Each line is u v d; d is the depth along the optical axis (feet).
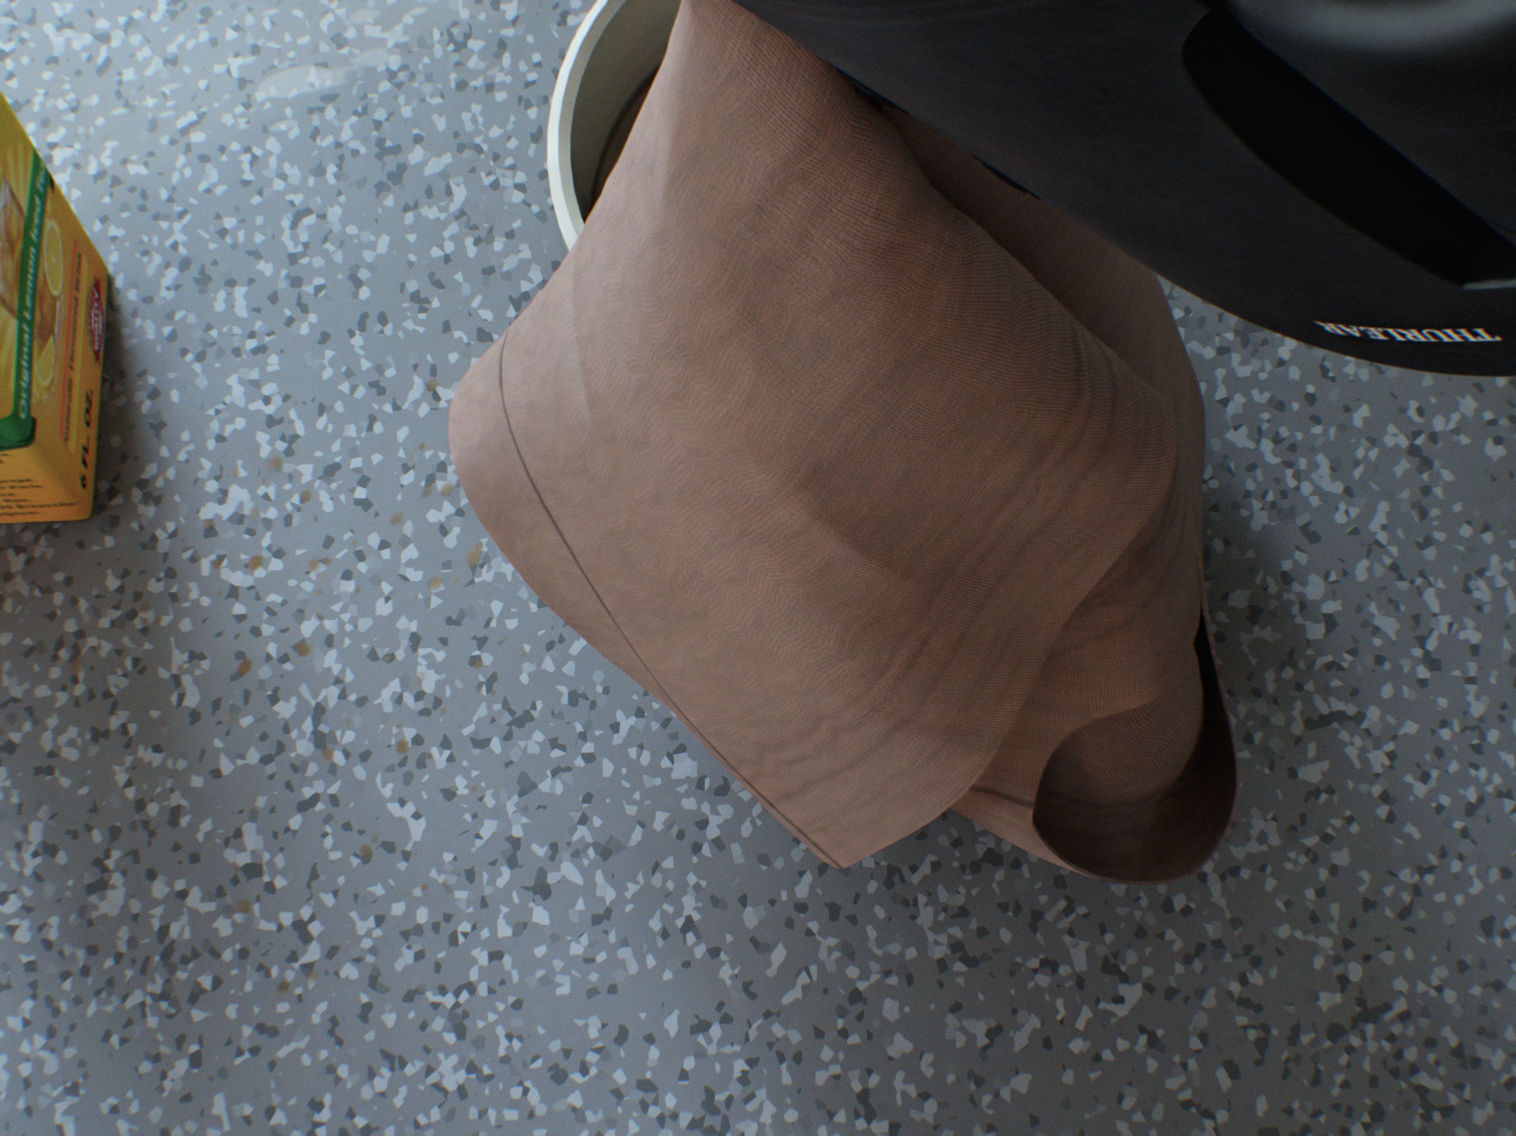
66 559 1.723
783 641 1.205
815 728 1.277
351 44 1.821
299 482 1.731
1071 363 1.057
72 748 1.686
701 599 1.235
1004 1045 1.609
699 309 1.029
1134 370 1.192
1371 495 1.699
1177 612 1.278
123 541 1.725
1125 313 1.174
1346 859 1.632
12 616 1.713
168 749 1.684
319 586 1.710
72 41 1.833
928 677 1.210
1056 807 1.499
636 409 1.155
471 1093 1.614
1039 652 1.221
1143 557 1.239
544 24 1.819
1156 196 0.717
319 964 1.640
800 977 1.627
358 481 1.730
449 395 1.744
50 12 1.840
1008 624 1.197
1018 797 1.403
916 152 0.982
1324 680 1.665
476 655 1.693
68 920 1.654
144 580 1.717
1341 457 1.707
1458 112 0.552
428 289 1.766
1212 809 1.582
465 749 1.676
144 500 1.732
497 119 1.800
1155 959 1.620
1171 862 1.552
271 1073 1.622
